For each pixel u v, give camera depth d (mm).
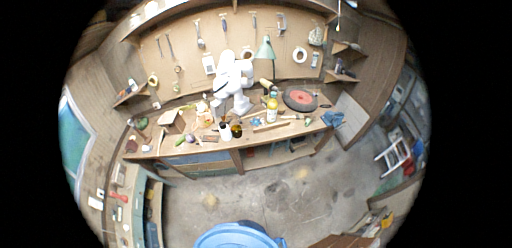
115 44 327
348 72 882
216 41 677
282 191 1173
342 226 608
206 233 436
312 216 866
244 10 517
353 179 1012
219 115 561
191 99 1061
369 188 785
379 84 567
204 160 874
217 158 873
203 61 747
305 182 1198
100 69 339
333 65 945
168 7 283
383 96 546
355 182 968
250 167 1266
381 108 609
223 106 543
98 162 333
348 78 858
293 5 491
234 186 1280
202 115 795
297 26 622
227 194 1210
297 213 942
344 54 815
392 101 1053
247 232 442
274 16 563
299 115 866
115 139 647
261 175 1355
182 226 863
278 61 874
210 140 778
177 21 471
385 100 525
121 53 437
